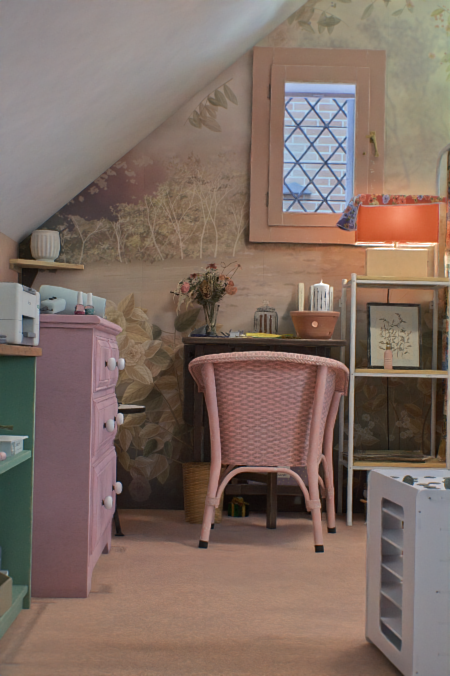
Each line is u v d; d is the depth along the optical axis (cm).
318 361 433.1
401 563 280.3
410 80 554.2
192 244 551.0
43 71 353.5
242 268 551.2
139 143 551.3
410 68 554.3
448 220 525.2
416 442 551.4
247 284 551.1
